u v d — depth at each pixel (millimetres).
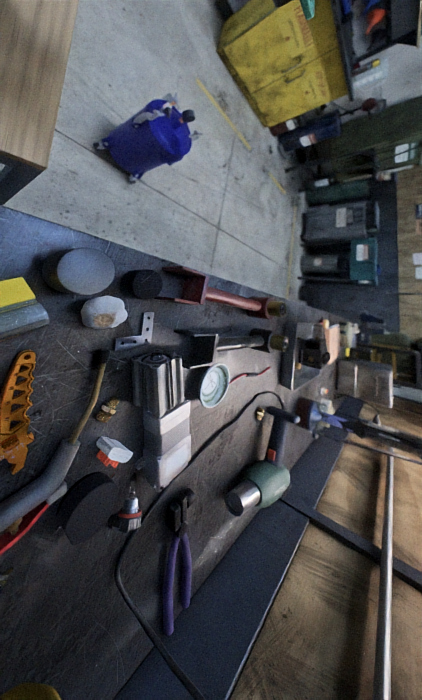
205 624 378
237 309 544
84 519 245
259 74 2252
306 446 949
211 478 460
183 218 1772
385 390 1268
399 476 848
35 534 235
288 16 1797
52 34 345
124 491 313
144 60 1509
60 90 352
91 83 1239
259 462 577
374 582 479
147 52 1528
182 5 1792
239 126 2443
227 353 509
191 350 419
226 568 465
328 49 1980
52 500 229
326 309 4018
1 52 299
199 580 429
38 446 238
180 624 374
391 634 399
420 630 410
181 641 355
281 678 335
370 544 552
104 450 272
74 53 1174
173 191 1694
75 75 1177
